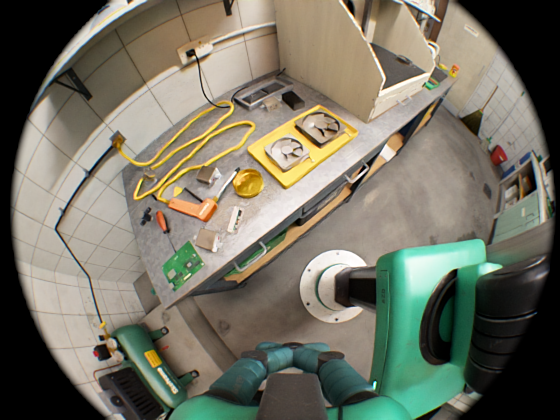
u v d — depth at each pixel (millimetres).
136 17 159
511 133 871
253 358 83
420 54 480
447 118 1644
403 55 565
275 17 427
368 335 935
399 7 326
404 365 122
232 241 412
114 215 640
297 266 1145
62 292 382
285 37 471
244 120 555
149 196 477
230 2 293
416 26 359
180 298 367
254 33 459
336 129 486
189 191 447
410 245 1128
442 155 1405
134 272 1060
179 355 723
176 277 383
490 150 1430
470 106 1382
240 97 606
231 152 507
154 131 544
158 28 245
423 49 442
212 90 584
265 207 438
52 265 363
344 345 928
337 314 972
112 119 370
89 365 258
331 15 283
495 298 56
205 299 1089
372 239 1171
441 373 102
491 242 963
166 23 247
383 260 210
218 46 436
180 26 286
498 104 859
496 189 1212
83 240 532
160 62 353
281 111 560
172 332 778
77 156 327
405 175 1336
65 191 340
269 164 478
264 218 428
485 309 64
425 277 158
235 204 445
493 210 1127
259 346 111
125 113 397
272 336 986
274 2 338
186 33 322
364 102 465
